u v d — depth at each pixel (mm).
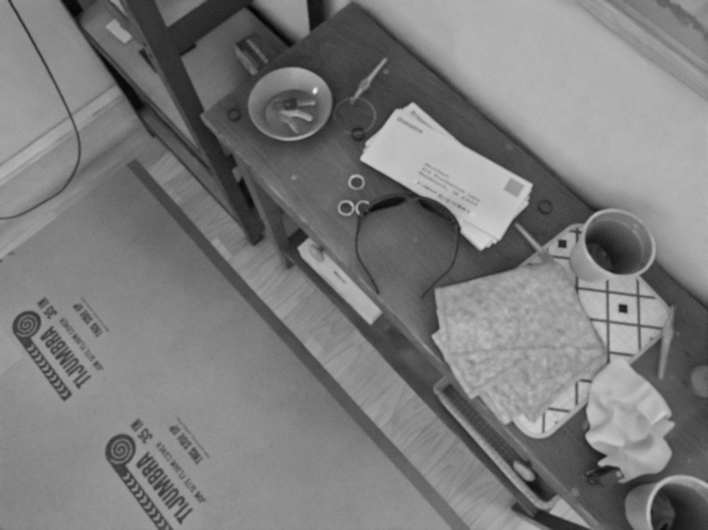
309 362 1520
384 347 1357
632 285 760
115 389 1499
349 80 871
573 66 665
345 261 776
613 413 663
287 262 1547
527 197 802
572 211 799
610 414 677
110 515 1400
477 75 823
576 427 705
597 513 673
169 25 785
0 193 1548
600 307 750
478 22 742
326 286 1406
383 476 1428
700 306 755
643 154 675
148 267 1608
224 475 1429
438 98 860
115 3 794
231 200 1310
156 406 1484
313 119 843
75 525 1393
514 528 1389
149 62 1227
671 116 606
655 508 671
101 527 1391
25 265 1611
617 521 670
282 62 882
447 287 747
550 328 708
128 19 790
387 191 810
